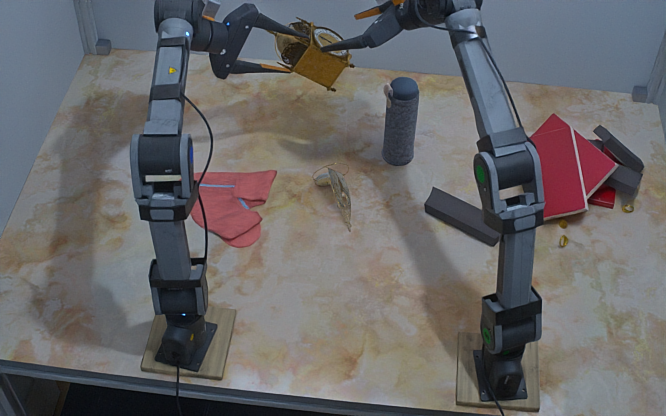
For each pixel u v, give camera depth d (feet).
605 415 4.902
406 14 4.748
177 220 4.266
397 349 5.166
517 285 4.477
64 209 5.796
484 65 4.319
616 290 5.482
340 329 5.247
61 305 5.294
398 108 5.756
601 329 5.287
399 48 6.639
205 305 4.786
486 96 4.284
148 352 5.050
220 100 6.528
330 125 6.382
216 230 5.681
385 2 5.200
